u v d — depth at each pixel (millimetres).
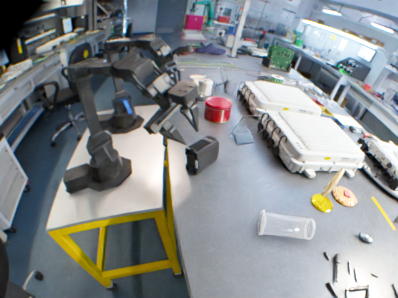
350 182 757
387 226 707
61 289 773
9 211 592
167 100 293
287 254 490
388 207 778
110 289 912
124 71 225
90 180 527
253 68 1218
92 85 1704
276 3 5153
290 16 5942
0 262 312
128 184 603
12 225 637
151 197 619
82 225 486
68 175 456
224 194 508
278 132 630
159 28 4298
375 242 635
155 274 1096
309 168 662
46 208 883
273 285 438
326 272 506
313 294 463
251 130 705
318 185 668
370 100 2423
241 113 753
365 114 3330
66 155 1120
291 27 3753
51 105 778
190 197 465
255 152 640
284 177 625
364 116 3365
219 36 1495
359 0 2087
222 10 1367
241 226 480
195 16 1682
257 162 617
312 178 676
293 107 773
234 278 413
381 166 887
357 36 2642
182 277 1158
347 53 3033
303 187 634
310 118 729
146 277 1064
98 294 886
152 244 1170
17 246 668
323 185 679
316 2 2957
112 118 649
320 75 3885
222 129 649
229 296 392
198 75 866
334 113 1157
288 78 1330
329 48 3321
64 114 1280
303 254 507
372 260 589
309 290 464
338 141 694
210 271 401
